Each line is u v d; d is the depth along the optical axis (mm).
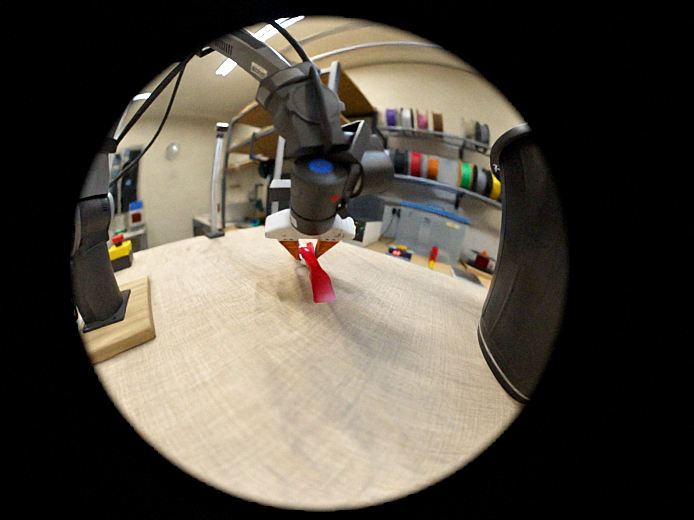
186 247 358
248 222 1342
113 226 935
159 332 110
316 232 196
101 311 53
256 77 79
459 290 289
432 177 690
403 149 848
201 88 761
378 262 401
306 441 61
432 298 252
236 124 1898
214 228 467
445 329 173
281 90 81
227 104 1388
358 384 110
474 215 693
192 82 555
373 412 84
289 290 241
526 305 61
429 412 73
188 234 2194
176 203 1831
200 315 157
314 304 216
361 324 185
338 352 144
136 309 103
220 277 246
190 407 59
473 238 734
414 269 384
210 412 64
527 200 54
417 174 719
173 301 163
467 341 145
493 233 627
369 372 122
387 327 182
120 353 55
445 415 65
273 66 62
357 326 182
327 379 114
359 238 704
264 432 63
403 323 189
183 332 125
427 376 110
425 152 766
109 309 66
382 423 74
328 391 103
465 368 106
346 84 533
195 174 1911
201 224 1812
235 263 305
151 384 56
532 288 56
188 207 2039
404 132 719
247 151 1179
